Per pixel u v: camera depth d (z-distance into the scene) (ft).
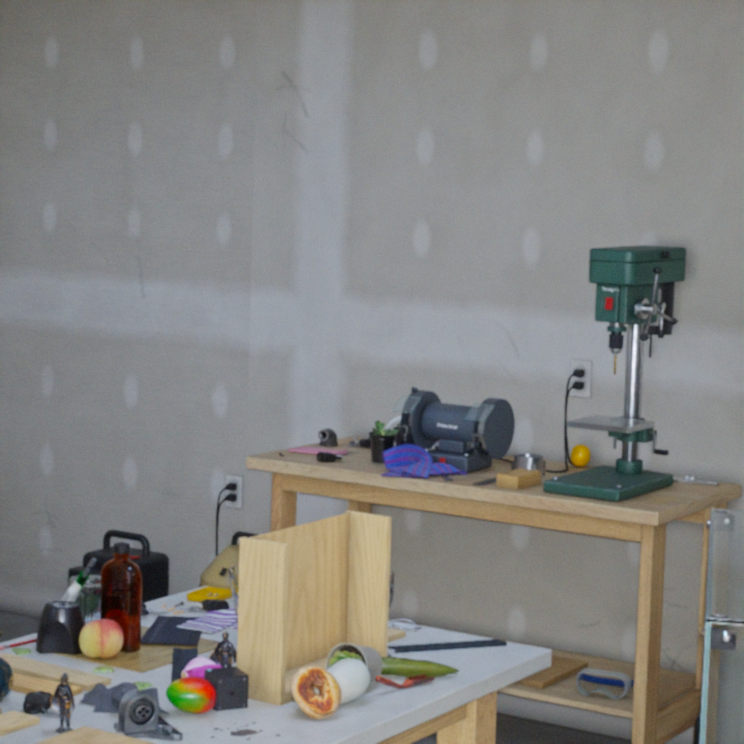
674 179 19.093
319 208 21.410
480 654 12.819
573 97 19.622
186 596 14.217
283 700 11.514
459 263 20.494
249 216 21.937
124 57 22.746
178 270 22.551
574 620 20.073
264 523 22.153
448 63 20.381
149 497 23.051
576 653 20.031
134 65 22.674
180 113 22.360
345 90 21.106
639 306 18.185
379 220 20.996
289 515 19.989
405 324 20.917
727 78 18.714
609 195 19.488
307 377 21.672
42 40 23.415
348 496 19.377
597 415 18.754
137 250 22.862
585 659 19.802
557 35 19.666
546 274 19.942
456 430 19.184
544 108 19.809
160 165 22.577
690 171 18.995
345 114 21.130
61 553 23.884
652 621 17.737
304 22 21.330
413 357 20.894
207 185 22.227
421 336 20.819
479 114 20.226
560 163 19.758
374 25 20.841
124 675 12.048
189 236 22.425
